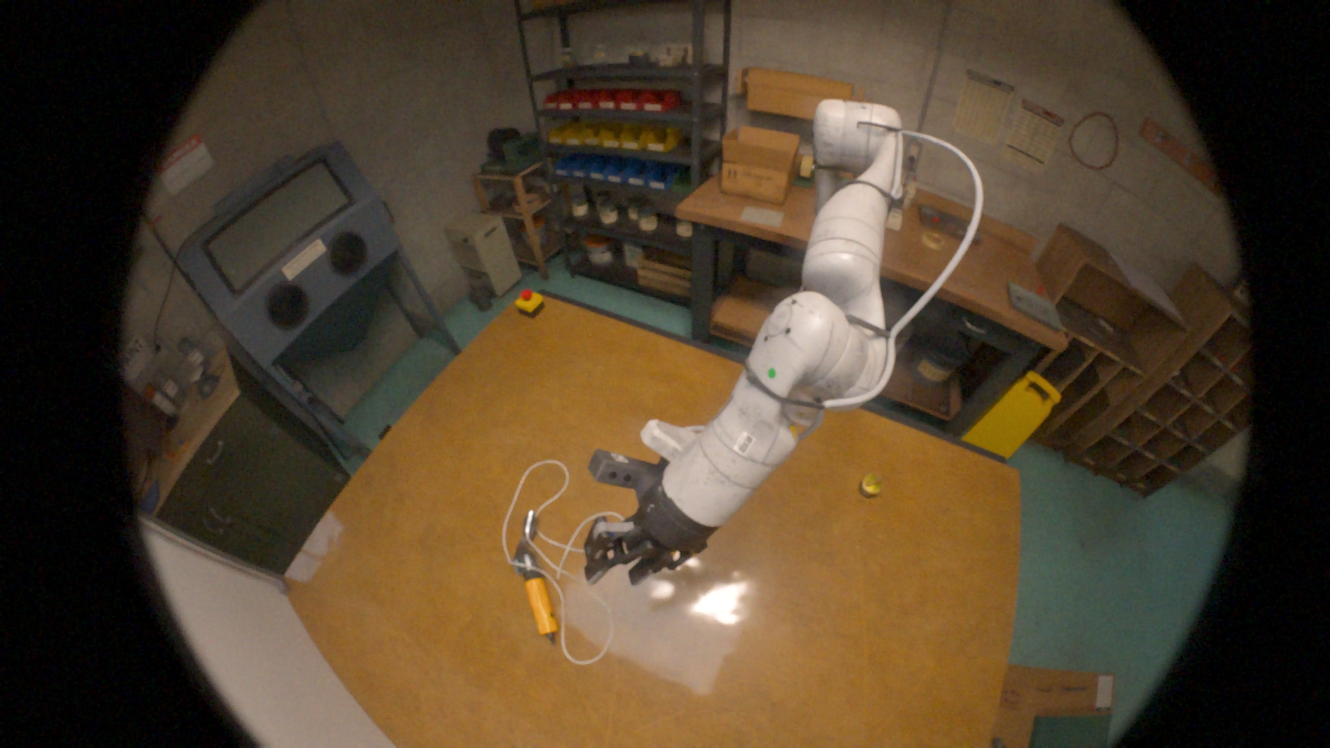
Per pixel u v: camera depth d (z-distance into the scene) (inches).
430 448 34.47
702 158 60.43
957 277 43.70
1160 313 35.66
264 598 18.06
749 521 30.55
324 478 50.04
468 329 87.80
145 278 19.40
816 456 34.35
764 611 25.64
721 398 38.78
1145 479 48.73
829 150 14.68
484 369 41.43
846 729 18.93
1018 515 28.46
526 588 25.42
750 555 28.65
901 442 34.93
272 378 49.05
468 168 80.65
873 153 13.76
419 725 17.49
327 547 26.04
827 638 23.87
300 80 33.24
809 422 36.38
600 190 84.98
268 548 37.93
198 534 24.61
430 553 27.48
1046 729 26.60
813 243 11.85
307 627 20.29
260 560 36.19
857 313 11.36
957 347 62.16
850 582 26.65
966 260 46.87
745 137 54.93
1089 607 39.09
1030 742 26.69
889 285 48.02
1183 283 30.75
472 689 20.46
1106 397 48.89
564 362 42.01
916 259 45.85
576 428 36.50
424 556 27.23
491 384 40.00
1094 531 48.64
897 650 22.50
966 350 59.21
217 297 26.63
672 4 48.37
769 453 10.82
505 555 28.13
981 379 65.27
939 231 51.88
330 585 23.65
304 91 35.17
